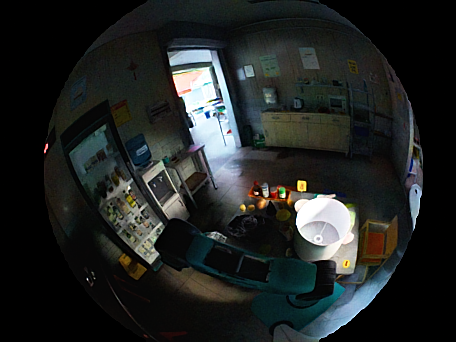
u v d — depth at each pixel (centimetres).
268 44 222.0
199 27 157.8
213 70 754.8
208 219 206.2
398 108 91.8
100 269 63.2
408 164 94.5
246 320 80.1
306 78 221.8
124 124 145.0
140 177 148.9
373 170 183.2
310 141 267.8
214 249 31.0
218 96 848.0
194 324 77.8
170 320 78.7
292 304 34.3
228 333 67.2
